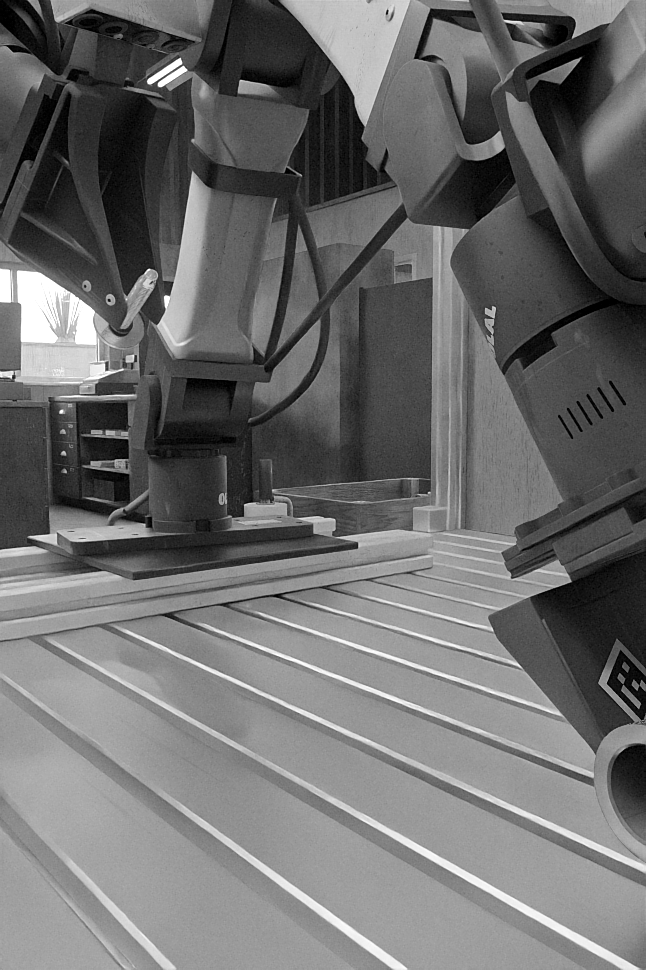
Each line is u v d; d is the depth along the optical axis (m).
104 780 0.336
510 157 0.289
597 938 0.236
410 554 0.752
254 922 0.243
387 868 0.272
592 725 0.269
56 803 0.316
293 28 0.505
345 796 0.321
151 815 0.307
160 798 0.325
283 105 0.533
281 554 0.639
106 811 0.310
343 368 4.737
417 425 4.312
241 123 0.529
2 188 0.481
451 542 0.907
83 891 0.267
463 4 0.329
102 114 0.455
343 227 7.394
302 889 0.260
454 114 0.307
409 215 0.327
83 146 0.454
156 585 0.594
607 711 0.274
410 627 0.563
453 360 0.971
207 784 0.332
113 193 0.513
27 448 4.518
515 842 0.287
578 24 0.846
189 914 0.247
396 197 6.846
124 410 7.368
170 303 0.632
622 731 0.239
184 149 8.262
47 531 4.620
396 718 0.401
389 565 0.730
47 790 0.327
